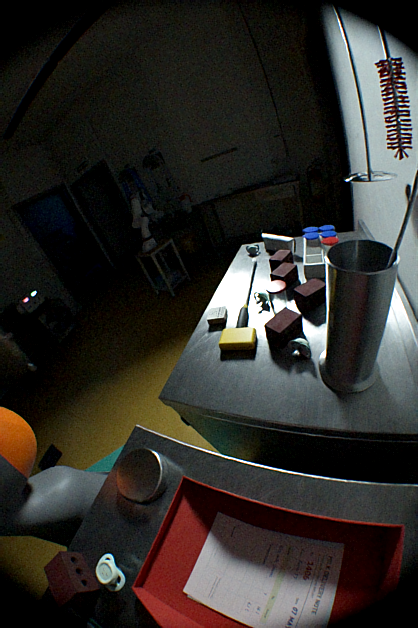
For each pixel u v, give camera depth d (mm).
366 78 360
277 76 1514
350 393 329
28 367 2090
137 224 2375
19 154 2526
